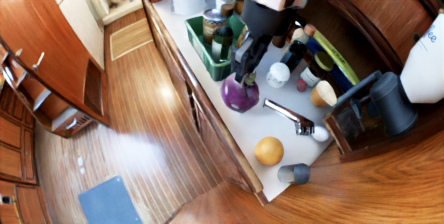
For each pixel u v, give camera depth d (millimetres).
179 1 493
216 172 1155
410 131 79
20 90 419
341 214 112
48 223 529
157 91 1396
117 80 1416
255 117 388
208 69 409
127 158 1121
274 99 415
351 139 236
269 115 394
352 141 236
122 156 1121
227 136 323
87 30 1079
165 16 543
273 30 167
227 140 322
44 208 608
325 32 556
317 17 548
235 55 193
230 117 383
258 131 374
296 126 385
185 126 1284
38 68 354
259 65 460
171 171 1125
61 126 898
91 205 874
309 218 154
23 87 463
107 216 870
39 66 362
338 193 155
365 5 191
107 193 962
